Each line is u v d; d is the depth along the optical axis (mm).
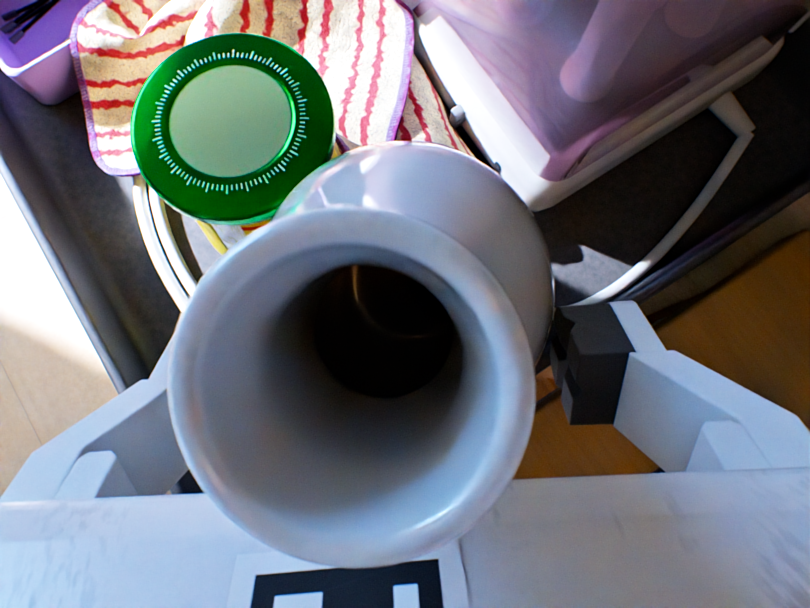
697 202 271
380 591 53
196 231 279
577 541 55
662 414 89
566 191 251
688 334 324
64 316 1103
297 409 51
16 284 1117
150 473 94
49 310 1106
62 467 79
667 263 270
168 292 272
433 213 75
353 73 256
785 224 366
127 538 60
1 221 1144
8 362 1086
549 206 262
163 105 182
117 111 282
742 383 318
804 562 52
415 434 50
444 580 53
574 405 99
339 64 259
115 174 273
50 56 266
